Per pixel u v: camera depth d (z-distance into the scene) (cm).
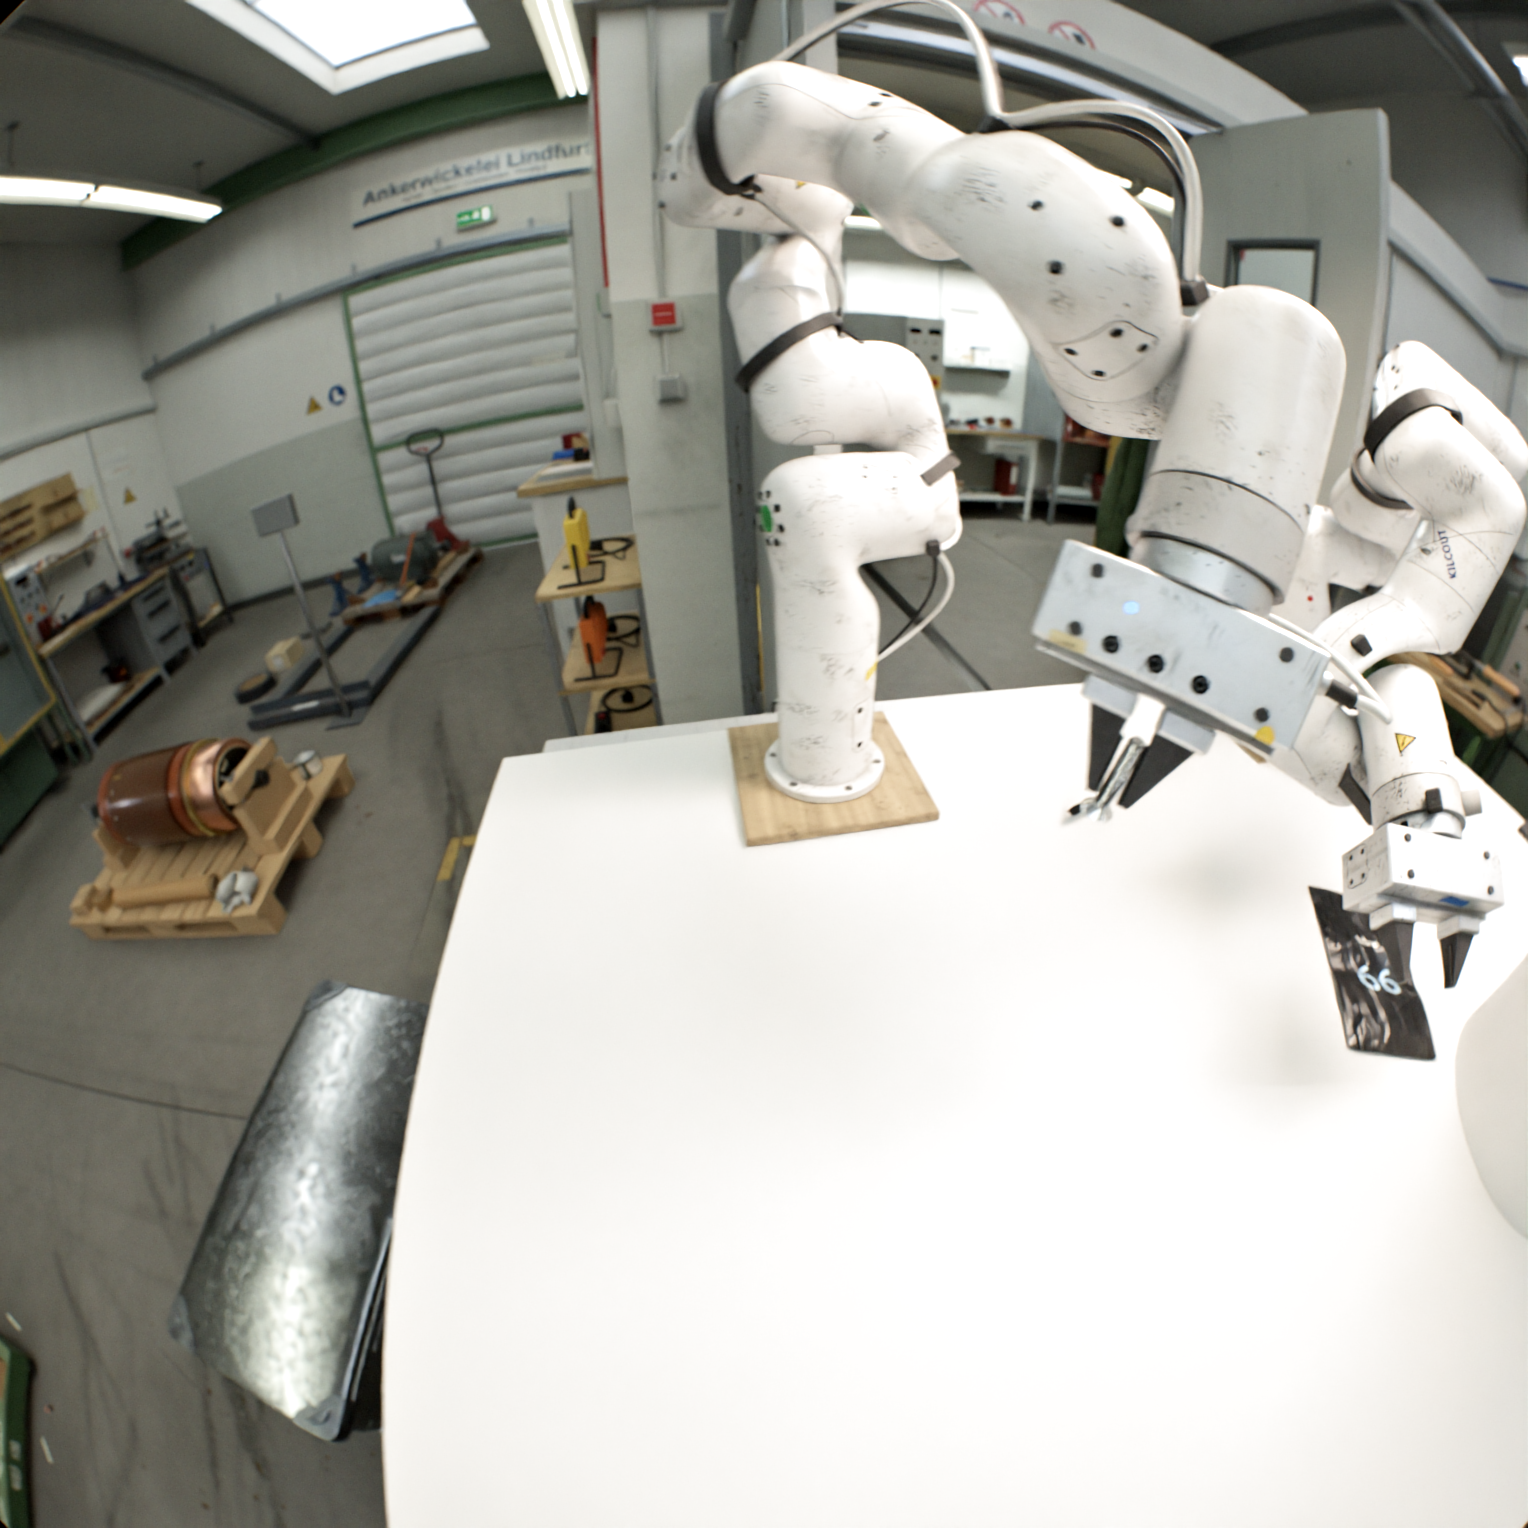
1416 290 111.8
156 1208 70.6
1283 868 48.6
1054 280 15.8
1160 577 19.6
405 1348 20.3
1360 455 41.3
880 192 23.9
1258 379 15.2
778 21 47.9
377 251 302.5
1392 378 26.2
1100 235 14.1
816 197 33.7
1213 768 62.3
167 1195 74.5
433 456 421.7
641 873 52.5
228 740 149.3
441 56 172.7
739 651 182.1
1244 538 17.0
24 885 146.1
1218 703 19.0
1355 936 39.9
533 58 208.1
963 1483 15.7
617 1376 21.3
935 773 63.0
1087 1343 21.2
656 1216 29.4
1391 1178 22.8
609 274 110.5
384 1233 61.5
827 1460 17.6
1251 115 79.4
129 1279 52.7
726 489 151.2
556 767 65.6
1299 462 15.6
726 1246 28.0
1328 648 20.9
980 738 68.1
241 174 199.8
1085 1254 25.6
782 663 52.7
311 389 356.1
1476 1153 20.4
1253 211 85.4
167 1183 77.0
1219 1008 37.8
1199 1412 15.7
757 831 54.9
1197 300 17.0
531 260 341.9
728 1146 33.2
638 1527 13.9
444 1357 20.5
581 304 133.6
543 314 372.7
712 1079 37.0
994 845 54.0
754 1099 35.8
